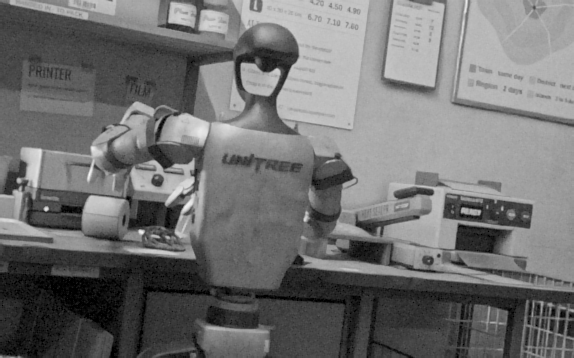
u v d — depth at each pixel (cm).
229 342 165.1
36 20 225.7
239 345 165.5
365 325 207.7
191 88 257.1
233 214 163.6
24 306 240.1
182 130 165.0
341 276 200.3
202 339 164.9
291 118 278.5
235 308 166.7
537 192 322.2
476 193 270.1
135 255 179.7
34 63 244.9
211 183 162.9
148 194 230.8
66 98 249.0
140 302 184.3
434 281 211.1
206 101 266.7
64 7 217.2
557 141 325.0
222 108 269.0
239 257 164.6
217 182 162.8
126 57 255.8
